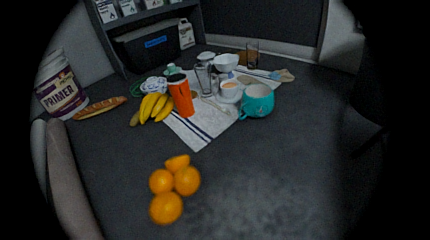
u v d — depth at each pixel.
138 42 1.013
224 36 1.365
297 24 0.887
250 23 1.111
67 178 0.423
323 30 0.803
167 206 0.349
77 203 0.365
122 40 0.928
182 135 0.607
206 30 1.470
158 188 0.402
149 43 1.069
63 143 0.568
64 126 0.710
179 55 1.293
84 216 0.342
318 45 0.872
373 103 0.478
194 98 0.787
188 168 0.413
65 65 0.786
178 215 0.367
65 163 0.475
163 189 0.404
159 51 1.154
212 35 1.460
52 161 0.469
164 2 1.217
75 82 0.867
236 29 1.229
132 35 0.954
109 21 0.956
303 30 0.882
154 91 0.785
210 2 1.244
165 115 0.688
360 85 0.520
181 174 0.397
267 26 1.034
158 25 1.045
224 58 0.903
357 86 0.541
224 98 0.737
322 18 0.769
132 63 1.083
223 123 0.622
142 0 1.042
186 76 0.584
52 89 0.738
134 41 0.992
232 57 0.883
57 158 0.480
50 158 0.484
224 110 0.657
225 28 1.300
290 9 0.862
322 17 0.766
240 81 0.836
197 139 0.579
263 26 1.054
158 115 0.681
